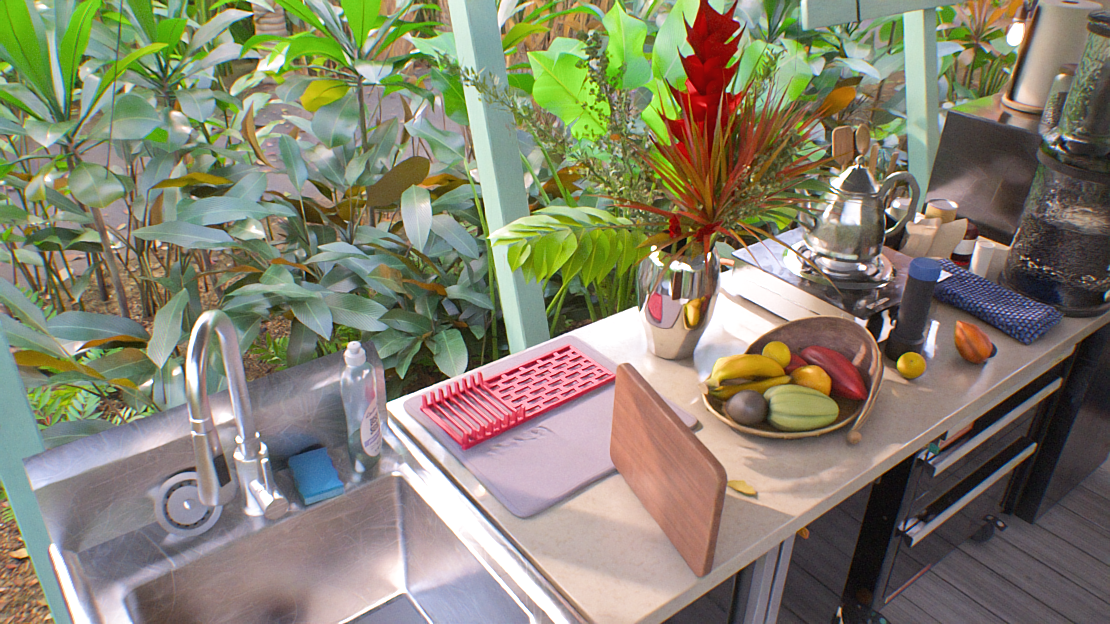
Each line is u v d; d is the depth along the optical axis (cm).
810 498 143.6
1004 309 193.2
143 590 126.7
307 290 262.4
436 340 287.5
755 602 162.3
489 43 217.5
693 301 167.6
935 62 336.9
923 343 178.9
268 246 283.8
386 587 159.1
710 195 152.4
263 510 131.4
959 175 241.6
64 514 126.4
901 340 178.1
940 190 247.4
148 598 127.8
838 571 187.9
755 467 150.1
